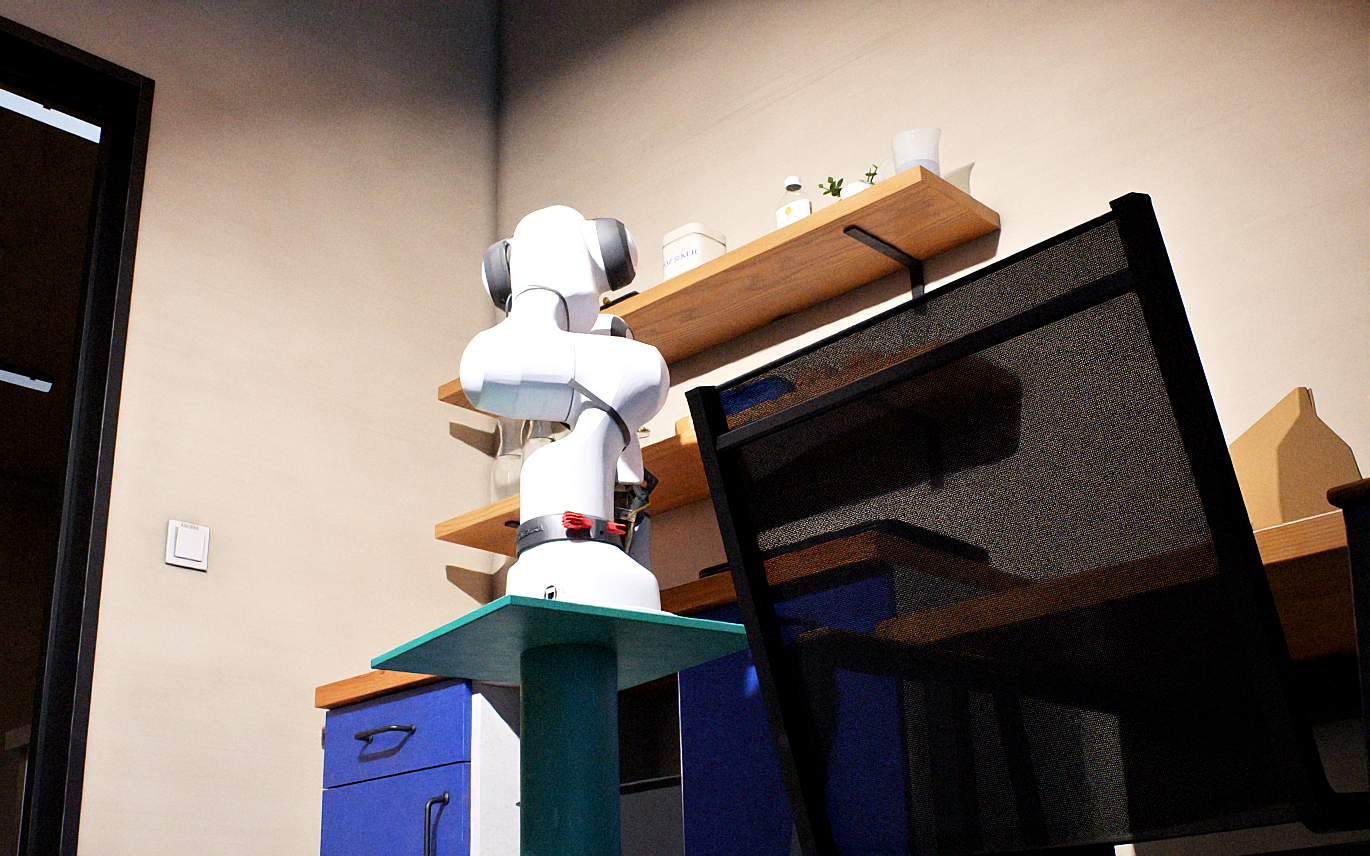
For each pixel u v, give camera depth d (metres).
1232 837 2.073
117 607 2.671
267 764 2.807
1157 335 1.056
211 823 2.691
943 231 2.601
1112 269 1.105
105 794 2.560
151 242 2.926
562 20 3.668
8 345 6.047
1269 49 2.320
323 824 2.757
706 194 3.152
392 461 3.223
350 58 3.447
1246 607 1.022
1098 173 2.489
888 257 2.685
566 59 3.617
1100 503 1.118
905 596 1.244
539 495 1.748
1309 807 1.002
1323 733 2.020
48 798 2.541
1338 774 1.993
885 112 2.854
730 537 1.353
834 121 2.943
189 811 2.666
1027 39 2.658
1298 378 2.165
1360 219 2.155
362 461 3.164
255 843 2.744
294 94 3.295
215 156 3.094
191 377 2.912
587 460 1.763
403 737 2.651
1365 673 1.032
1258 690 1.019
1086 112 2.534
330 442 3.116
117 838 2.554
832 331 2.817
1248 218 2.280
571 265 1.924
